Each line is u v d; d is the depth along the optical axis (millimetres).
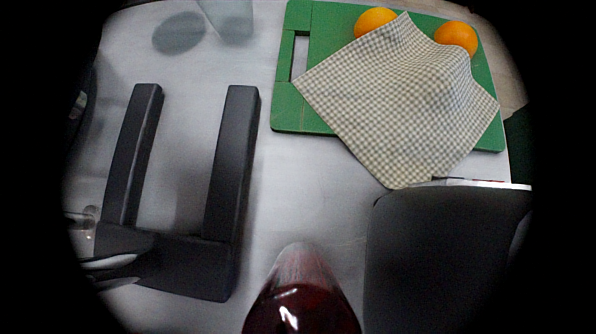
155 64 329
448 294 117
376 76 299
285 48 315
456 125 276
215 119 303
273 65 322
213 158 289
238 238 264
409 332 137
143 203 276
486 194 133
